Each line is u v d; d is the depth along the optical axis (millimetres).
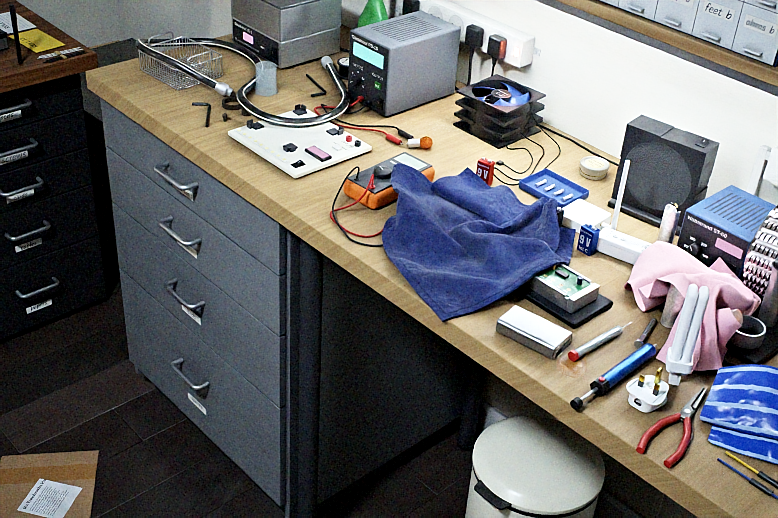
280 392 1935
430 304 1461
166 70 1995
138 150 2023
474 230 1587
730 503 1183
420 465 2386
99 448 2370
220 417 2178
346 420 2116
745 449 1252
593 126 1898
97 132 2727
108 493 2259
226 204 1831
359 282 1931
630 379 1357
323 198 1695
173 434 2422
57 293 2687
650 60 1754
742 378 1294
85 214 2633
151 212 2078
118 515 2209
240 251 1854
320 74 2103
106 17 3120
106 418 2453
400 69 1913
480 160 1743
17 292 2590
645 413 1303
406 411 2264
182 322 2155
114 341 2692
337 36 2164
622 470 2166
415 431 2332
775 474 1227
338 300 1912
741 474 1220
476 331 1423
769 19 1374
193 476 2316
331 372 2002
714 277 1459
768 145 1642
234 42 2194
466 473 2374
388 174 1690
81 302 2756
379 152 1839
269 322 1866
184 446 2391
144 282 2230
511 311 1430
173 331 2205
